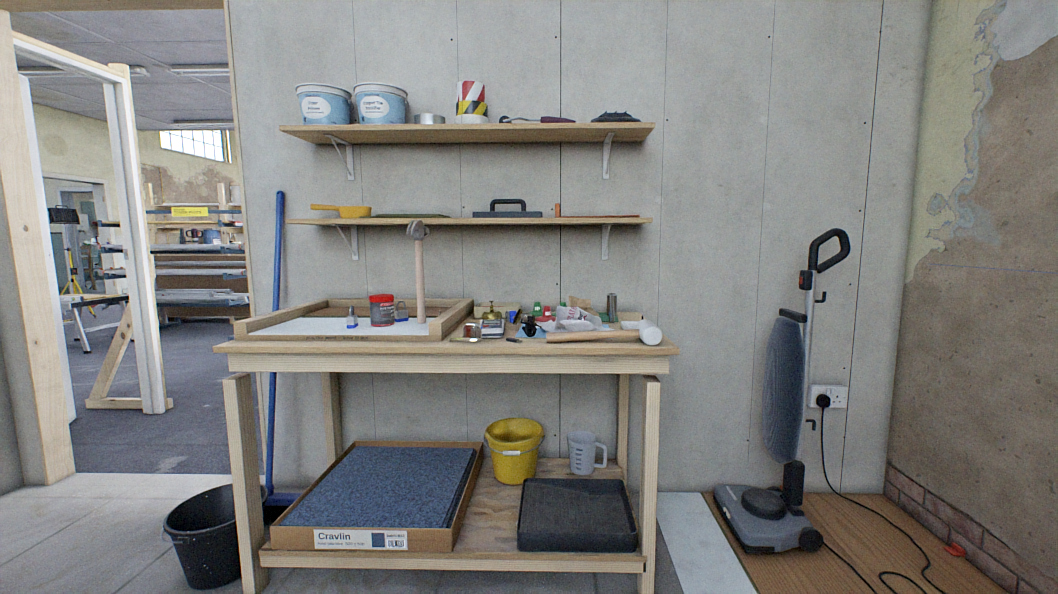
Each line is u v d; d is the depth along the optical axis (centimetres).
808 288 148.2
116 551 150.8
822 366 176.8
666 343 122.3
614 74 164.7
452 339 127.6
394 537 127.3
